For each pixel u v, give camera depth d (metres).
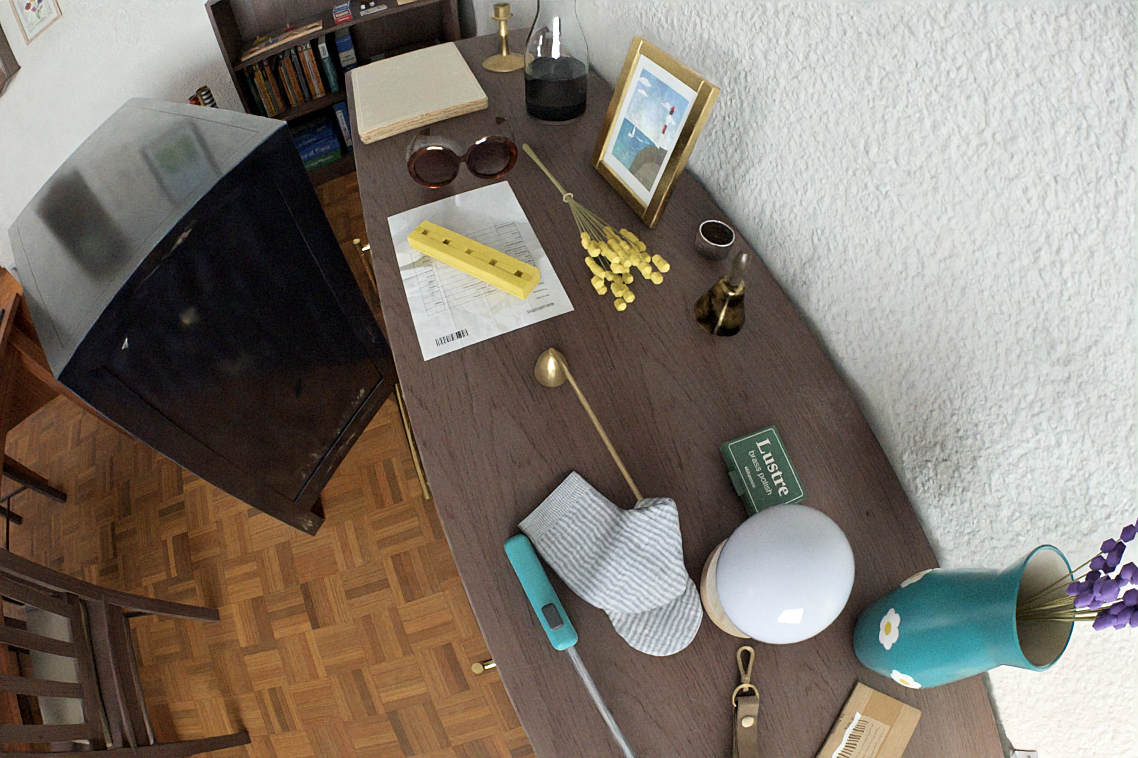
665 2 0.545
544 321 0.535
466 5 1.520
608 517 0.433
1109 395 0.205
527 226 0.598
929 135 0.302
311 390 0.973
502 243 0.584
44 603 0.450
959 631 0.240
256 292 0.715
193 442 0.690
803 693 0.363
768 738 0.345
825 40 0.353
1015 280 0.275
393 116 0.687
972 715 0.327
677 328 0.535
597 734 0.352
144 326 0.519
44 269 0.479
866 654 0.347
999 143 0.239
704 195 0.638
